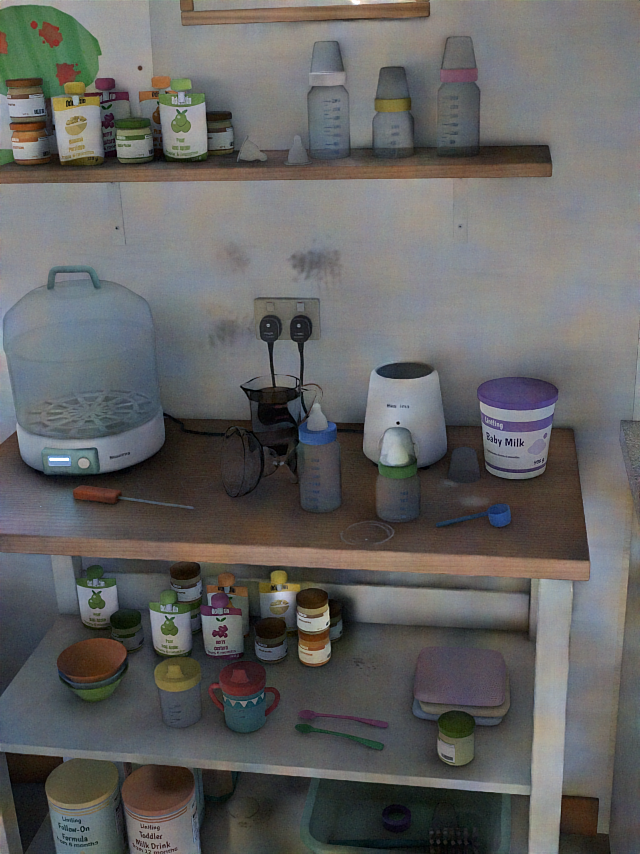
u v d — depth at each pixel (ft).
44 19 5.896
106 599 6.767
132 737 5.814
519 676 6.193
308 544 4.995
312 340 6.249
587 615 6.690
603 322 6.002
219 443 6.174
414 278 6.088
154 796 6.194
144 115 5.801
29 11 5.893
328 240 6.090
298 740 5.737
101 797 6.216
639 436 5.948
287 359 6.396
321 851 5.940
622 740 6.598
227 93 5.883
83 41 5.904
